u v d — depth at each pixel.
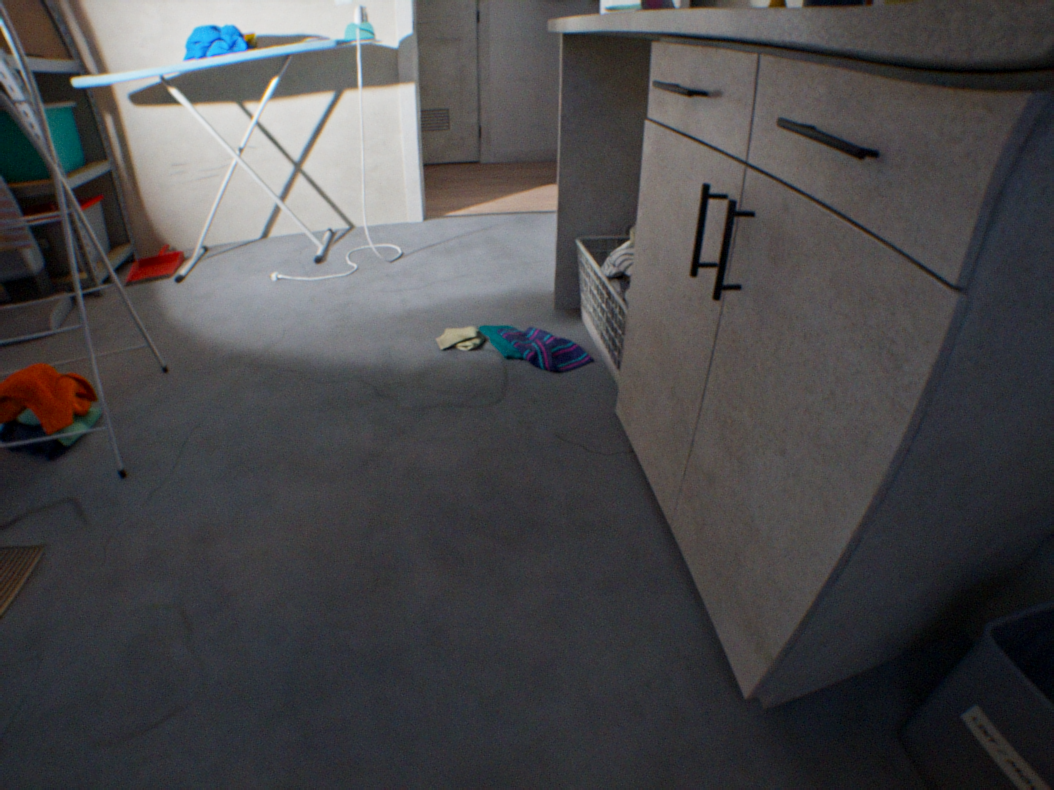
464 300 1.871
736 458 0.717
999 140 0.272
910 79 0.345
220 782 0.639
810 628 0.589
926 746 0.618
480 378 1.495
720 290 0.655
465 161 3.566
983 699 0.526
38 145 0.871
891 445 0.422
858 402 0.465
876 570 0.541
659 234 0.896
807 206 0.502
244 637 0.849
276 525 1.063
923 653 0.798
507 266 2.111
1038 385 0.413
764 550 0.654
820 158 0.466
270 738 0.708
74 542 0.971
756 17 0.459
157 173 2.140
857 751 0.675
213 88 1.988
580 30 1.045
